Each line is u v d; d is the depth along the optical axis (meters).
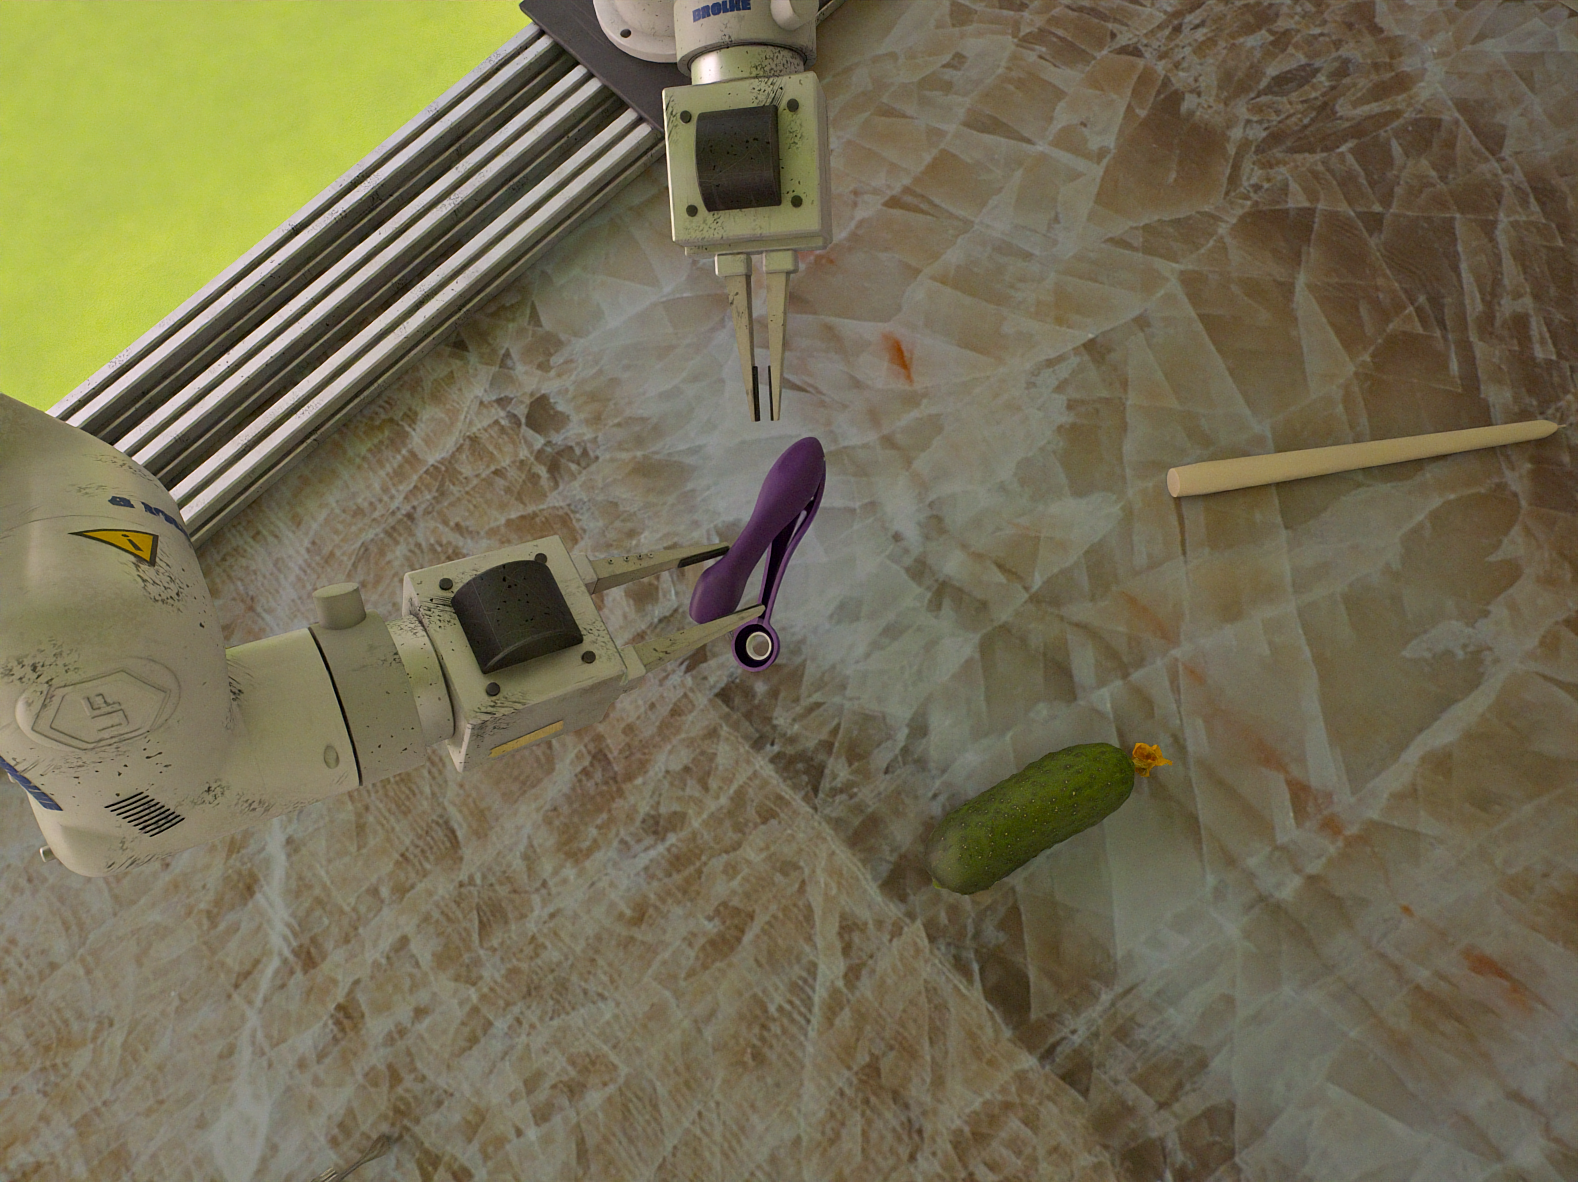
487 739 0.407
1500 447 0.600
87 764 0.295
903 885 0.566
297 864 0.601
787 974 0.560
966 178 0.681
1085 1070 0.534
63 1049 0.585
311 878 0.598
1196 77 0.685
